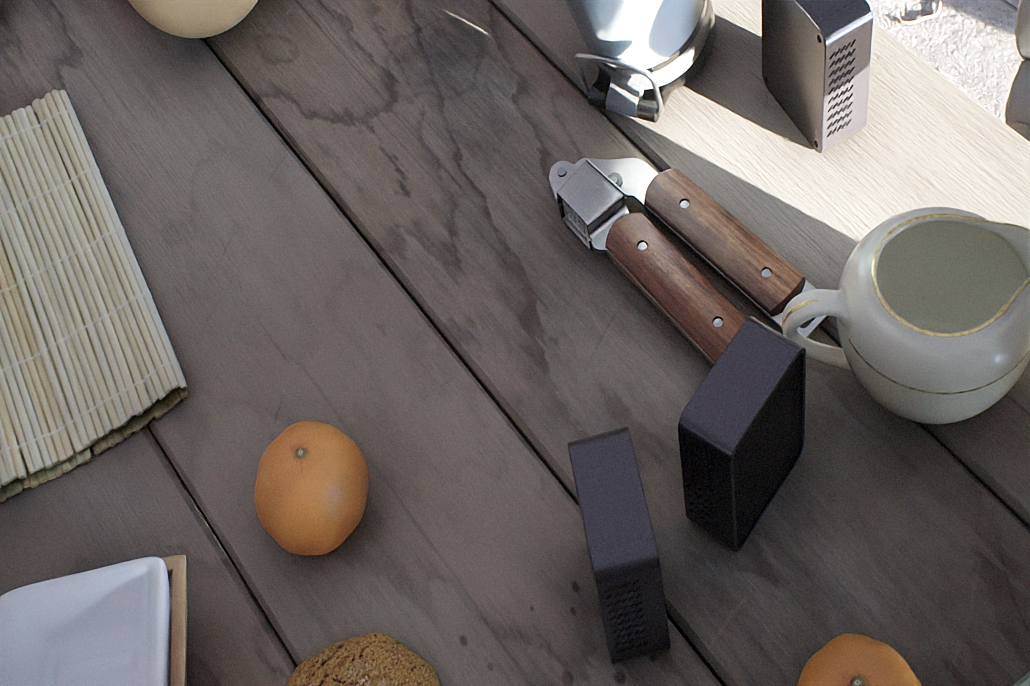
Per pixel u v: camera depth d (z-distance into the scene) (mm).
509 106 924
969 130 855
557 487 779
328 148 930
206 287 888
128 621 749
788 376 701
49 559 808
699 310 800
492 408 811
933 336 699
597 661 725
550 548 761
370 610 760
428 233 882
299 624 762
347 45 974
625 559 657
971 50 1916
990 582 715
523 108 921
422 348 839
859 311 719
